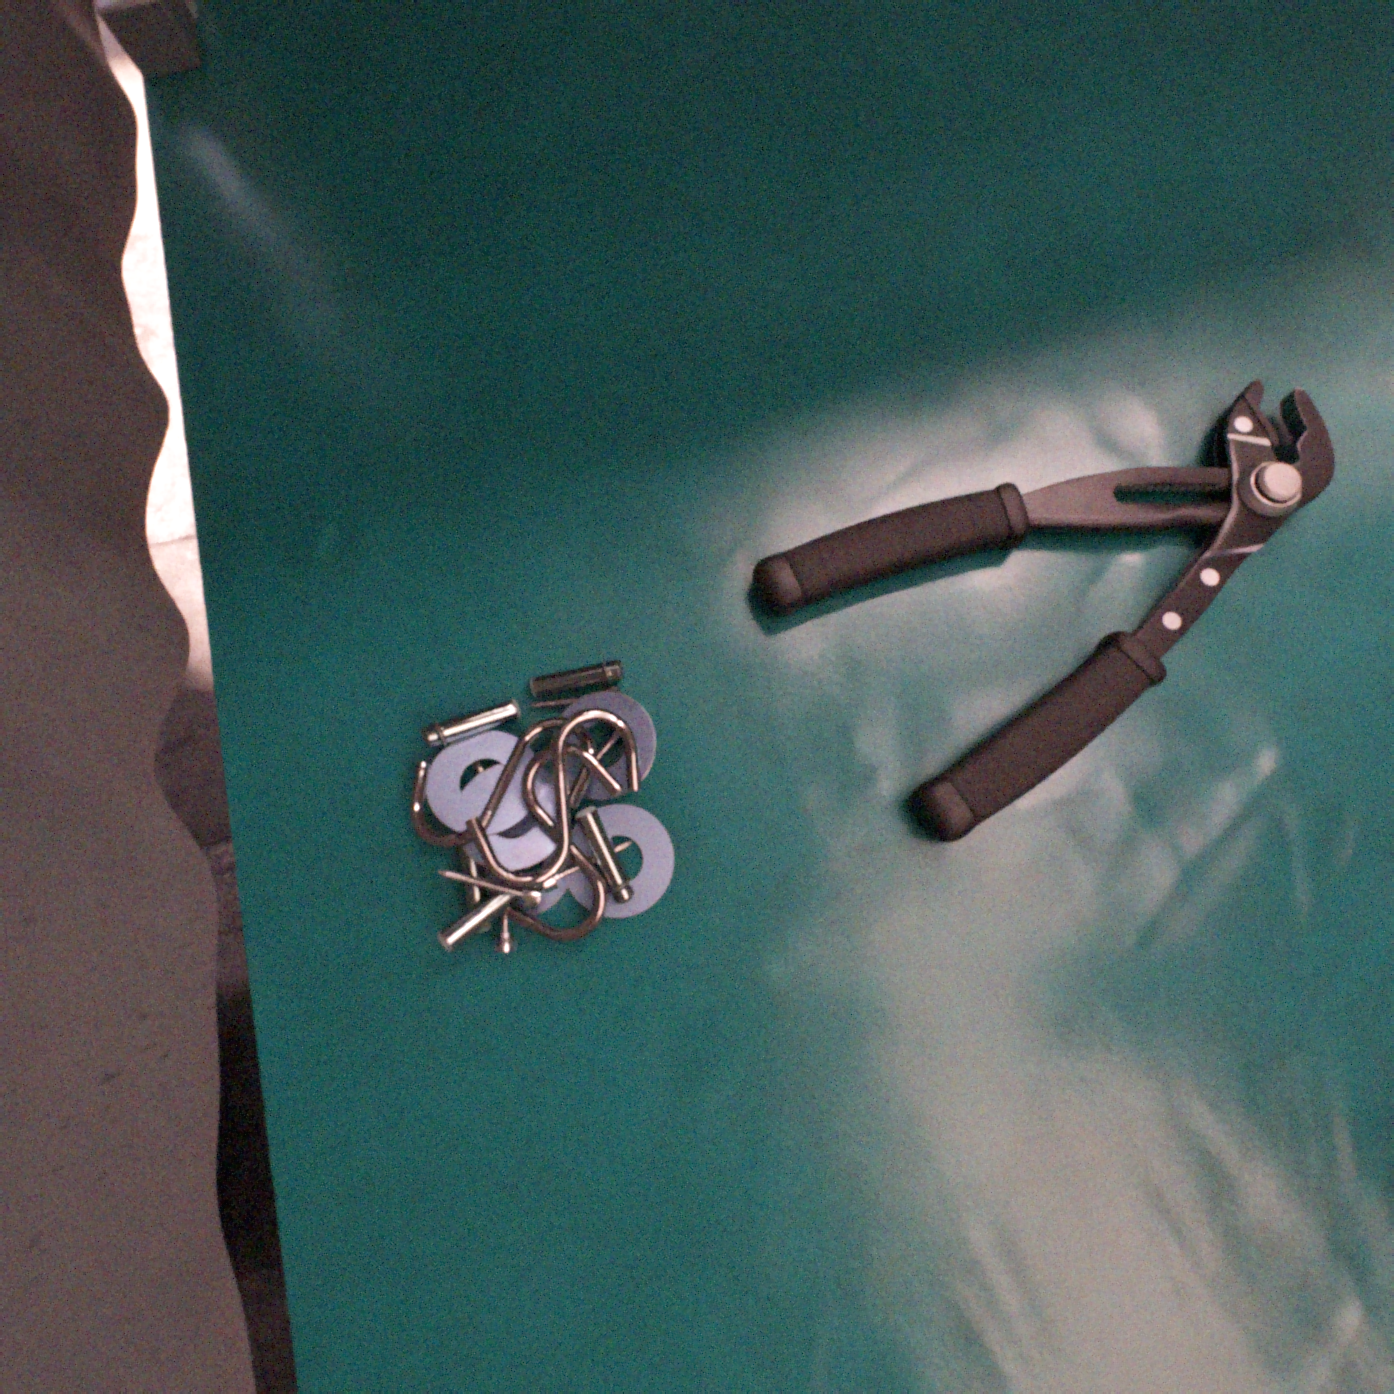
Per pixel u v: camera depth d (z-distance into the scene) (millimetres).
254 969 307
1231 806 317
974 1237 279
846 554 326
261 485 362
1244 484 332
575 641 340
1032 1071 293
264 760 328
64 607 275
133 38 405
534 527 354
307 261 393
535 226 397
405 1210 285
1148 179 398
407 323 383
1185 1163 284
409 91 421
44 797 258
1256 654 333
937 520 330
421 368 376
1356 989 298
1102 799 318
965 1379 269
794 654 336
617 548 350
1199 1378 268
